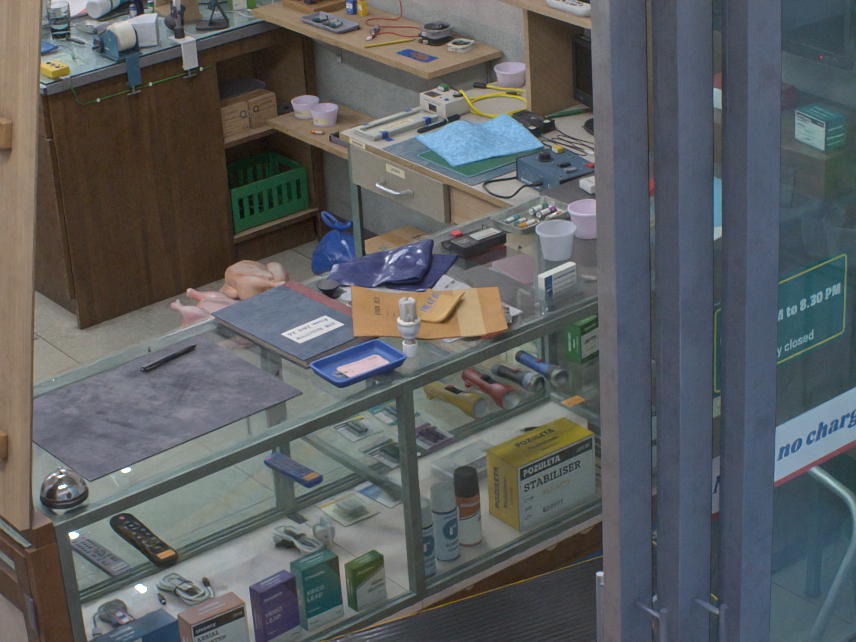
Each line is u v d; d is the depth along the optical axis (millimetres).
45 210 6137
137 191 6222
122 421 3767
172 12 6116
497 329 4003
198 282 6475
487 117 5417
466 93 5592
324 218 6464
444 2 5861
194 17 6336
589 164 4910
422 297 4123
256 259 6633
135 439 3703
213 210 6423
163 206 6300
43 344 6179
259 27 6282
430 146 5229
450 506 4157
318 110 6319
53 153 5996
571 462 4327
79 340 6190
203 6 6495
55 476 3504
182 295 6435
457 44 5739
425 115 5440
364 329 4000
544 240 4278
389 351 3944
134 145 6162
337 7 6135
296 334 4007
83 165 6072
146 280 6348
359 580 4041
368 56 5779
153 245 6322
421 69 5608
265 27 6296
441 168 5108
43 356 6106
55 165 6013
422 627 3627
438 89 5493
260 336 4009
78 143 6036
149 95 6139
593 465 4372
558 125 5337
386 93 6237
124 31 6001
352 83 6365
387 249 6169
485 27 5749
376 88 6271
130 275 6304
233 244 6514
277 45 6609
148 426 3744
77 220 6120
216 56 6244
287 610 3952
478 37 5789
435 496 4148
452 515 4166
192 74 6191
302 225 6707
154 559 3792
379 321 4028
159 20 6392
